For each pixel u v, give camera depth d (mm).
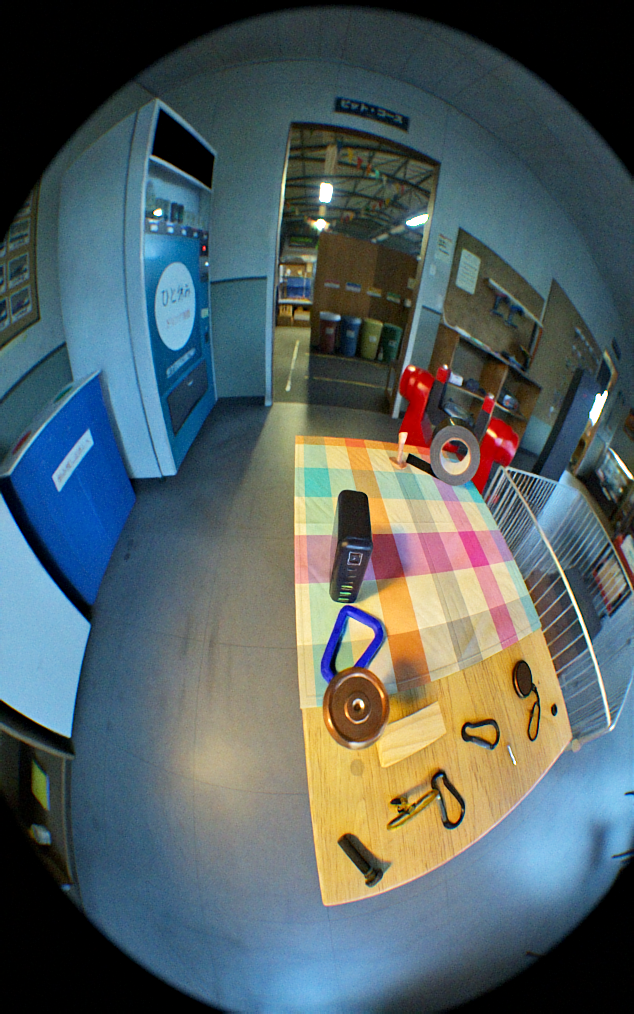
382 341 3333
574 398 1107
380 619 258
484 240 1074
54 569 480
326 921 232
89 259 303
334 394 2274
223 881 267
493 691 210
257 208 952
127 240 371
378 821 131
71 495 547
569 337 1408
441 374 802
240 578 975
